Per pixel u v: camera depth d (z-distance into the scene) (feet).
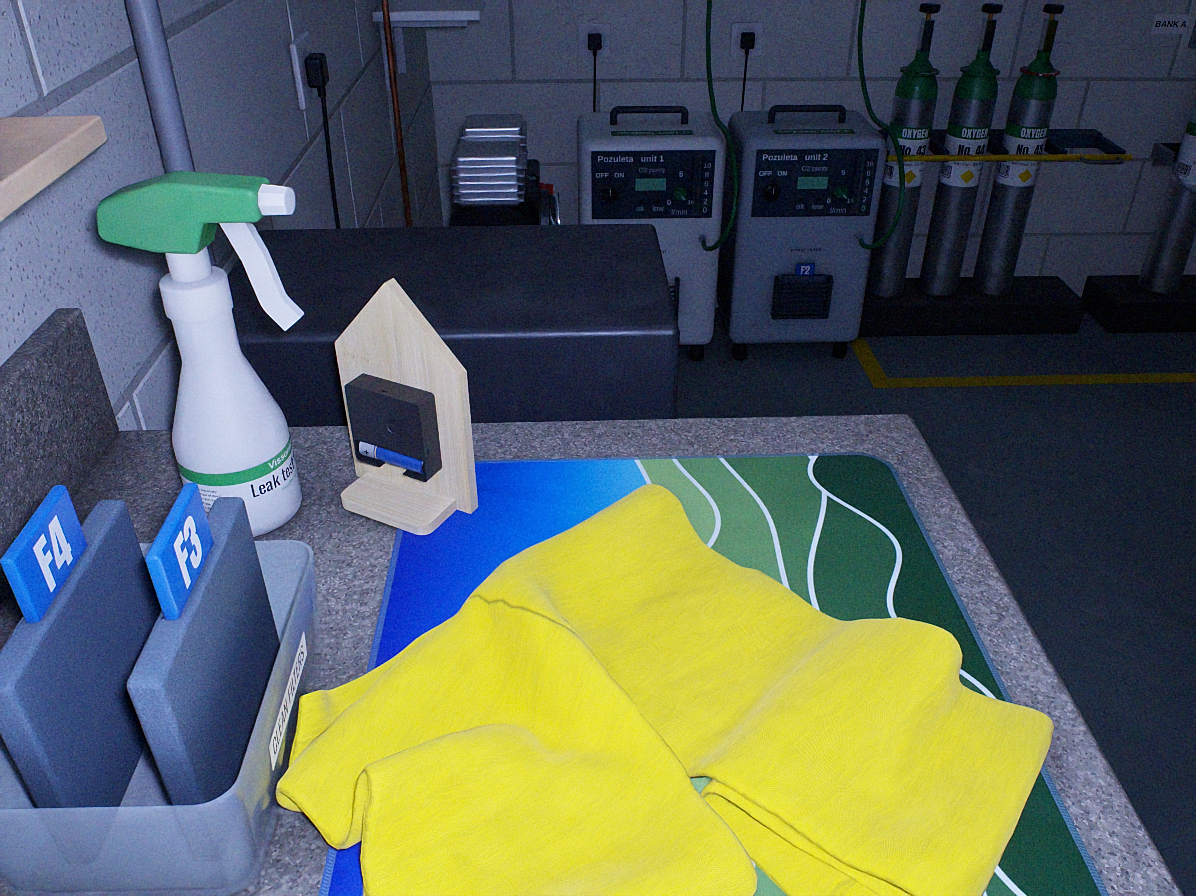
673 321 2.608
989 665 1.684
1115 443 7.727
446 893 1.280
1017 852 1.380
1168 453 7.607
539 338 2.573
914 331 9.249
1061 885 1.336
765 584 1.818
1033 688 1.649
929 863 1.276
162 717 1.194
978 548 1.962
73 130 1.626
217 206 1.653
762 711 1.521
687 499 2.089
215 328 1.795
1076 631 5.963
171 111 2.568
